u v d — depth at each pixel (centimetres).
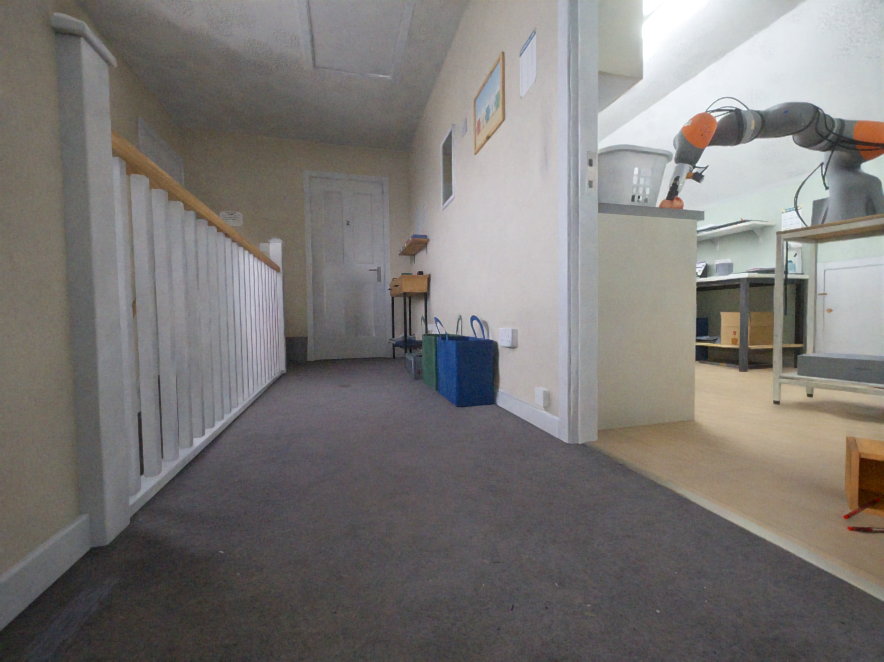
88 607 62.5
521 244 173.6
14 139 64.4
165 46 270.6
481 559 73.5
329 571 70.6
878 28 227.9
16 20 65.4
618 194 162.7
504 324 193.9
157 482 104.1
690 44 275.5
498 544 78.3
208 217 150.4
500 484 106.2
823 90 267.2
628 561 72.3
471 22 229.7
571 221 135.8
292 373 327.7
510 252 185.0
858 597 62.5
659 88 329.0
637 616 59.2
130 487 95.6
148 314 105.6
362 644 54.8
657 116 361.2
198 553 76.6
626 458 124.1
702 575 68.2
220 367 165.4
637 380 159.3
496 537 80.8
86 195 76.6
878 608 60.1
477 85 222.6
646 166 162.9
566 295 137.3
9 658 53.2
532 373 166.5
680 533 81.3
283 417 181.6
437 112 312.2
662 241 160.2
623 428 156.8
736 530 82.2
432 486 105.5
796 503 93.4
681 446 134.6
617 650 53.2
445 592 64.9
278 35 261.7
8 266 62.6
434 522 87.0
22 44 66.5
